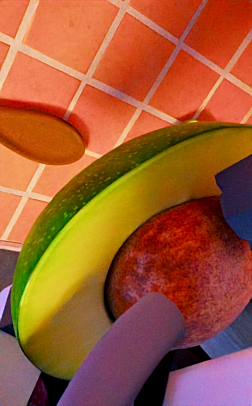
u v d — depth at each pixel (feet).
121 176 0.252
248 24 0.963
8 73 0.817
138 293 0.272
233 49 0.992
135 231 0.284
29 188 1.023
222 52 0.985
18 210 1.055
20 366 0.350
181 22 0.892
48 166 1.001
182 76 0.985
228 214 0.243
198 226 0.279
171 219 0.283
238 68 1.036
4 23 0.754
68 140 0.940
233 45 0.984
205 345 5.042
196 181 0.295
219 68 1.015
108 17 0.822
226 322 0.289
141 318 0.169
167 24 0.882
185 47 0.939
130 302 0.278
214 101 1.076
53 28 0.794
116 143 1.040
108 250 0.275
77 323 0.293
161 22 0.874
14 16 0.753
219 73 1.025
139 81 0.946
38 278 0.251
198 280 0.265
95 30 0.829
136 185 0.262
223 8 0.910
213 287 0.269
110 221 0.264
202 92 1.041
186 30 0.912
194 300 0.265
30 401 5.912
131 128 1.026
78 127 0.962
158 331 0.167
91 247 0.264
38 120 0.871
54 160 0.954
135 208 0.271
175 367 5.029
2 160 0.939
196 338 0.282
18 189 1.010
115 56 0.883
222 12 0.915
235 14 0.932
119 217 0.267
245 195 0.243
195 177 0.292
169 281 0.264
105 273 0.285
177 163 0.275
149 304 0.176
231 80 1.055
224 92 1.069
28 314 0.260
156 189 0.274
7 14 0.746
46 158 0.945
